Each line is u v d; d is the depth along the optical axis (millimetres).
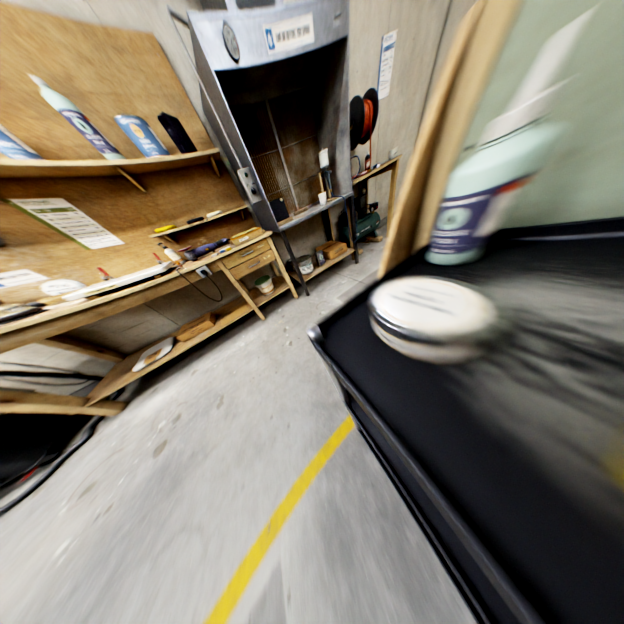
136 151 1256
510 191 241
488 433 147
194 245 1573
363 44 1773
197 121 1333
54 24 1089
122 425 1338
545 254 273
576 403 153
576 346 180
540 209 313
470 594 283
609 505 126
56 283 1258
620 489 129
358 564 603
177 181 1375
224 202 1560
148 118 1241
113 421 1401
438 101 320
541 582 115
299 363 1184
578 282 228
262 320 1784
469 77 308
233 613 643
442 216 285
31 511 1141
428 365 191
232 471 857
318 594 601
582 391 158
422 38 2070
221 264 1318
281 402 1009
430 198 398
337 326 282
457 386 171
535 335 192
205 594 684
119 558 840
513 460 137
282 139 1509
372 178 2413
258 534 704
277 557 660
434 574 570
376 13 1760
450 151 346
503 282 253
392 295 227
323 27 1108
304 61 1336
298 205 1815
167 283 1196
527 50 277
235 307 1815
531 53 276
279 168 1576
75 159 1189
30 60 1087
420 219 435
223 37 922
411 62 2093
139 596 751
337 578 603
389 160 1916
